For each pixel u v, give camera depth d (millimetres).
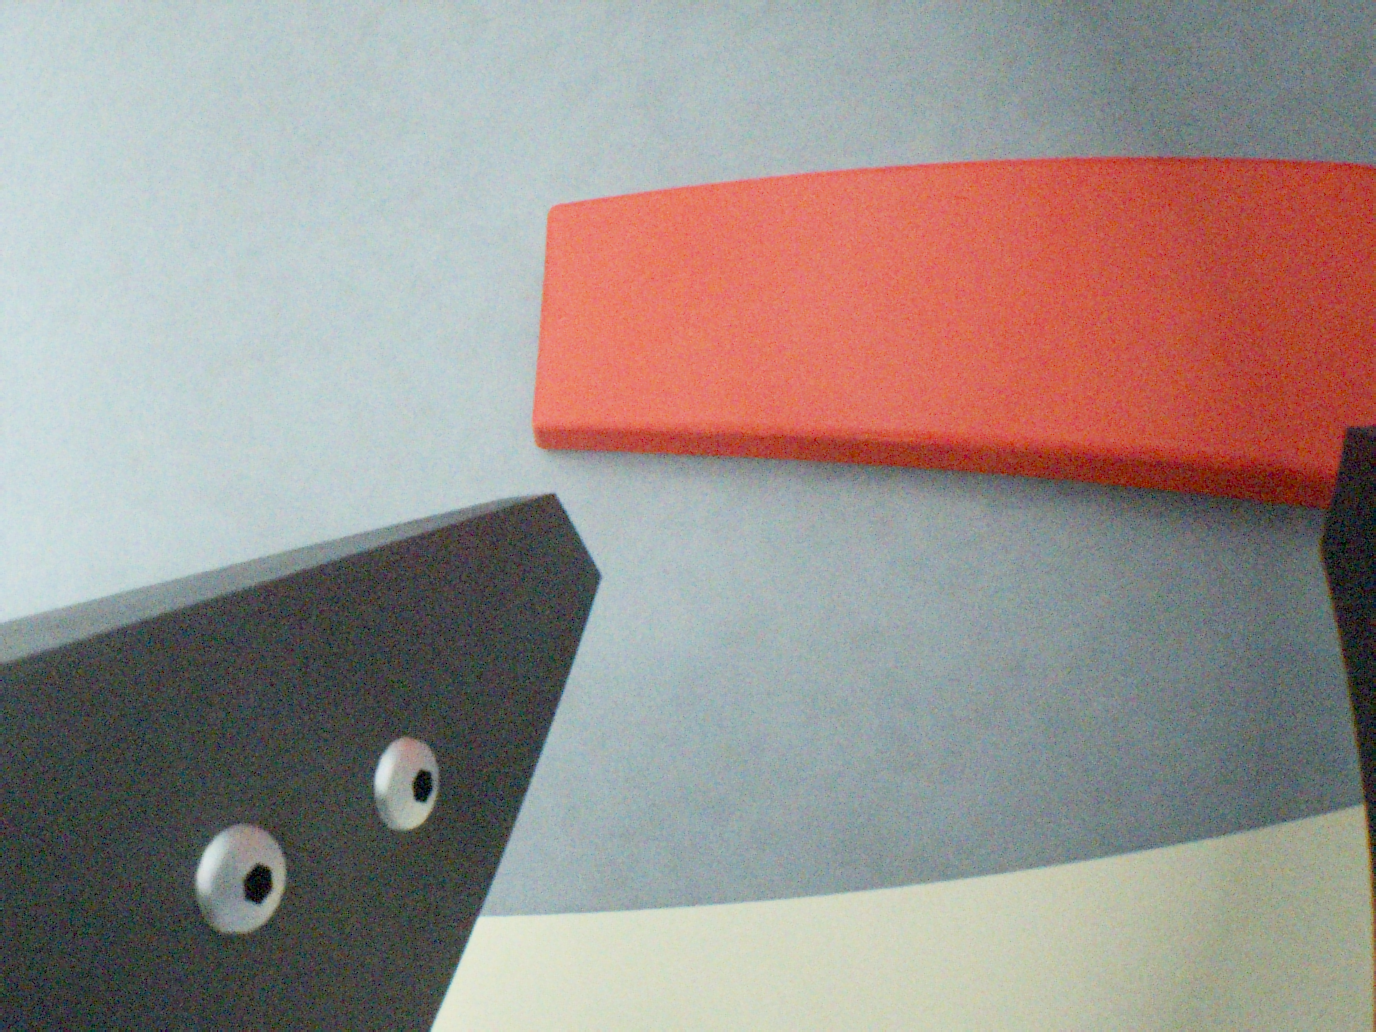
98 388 183
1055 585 61
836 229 70
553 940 98
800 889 77
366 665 56
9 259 225
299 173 140
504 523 68
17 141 230
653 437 87
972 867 65
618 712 95
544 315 95
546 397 95
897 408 66
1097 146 56
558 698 73
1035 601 63
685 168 90
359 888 56
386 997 58
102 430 181
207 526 152
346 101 132
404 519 120
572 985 95
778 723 81
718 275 79
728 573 86
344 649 55
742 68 84
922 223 64
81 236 195
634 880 91
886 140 72
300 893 52
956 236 62
